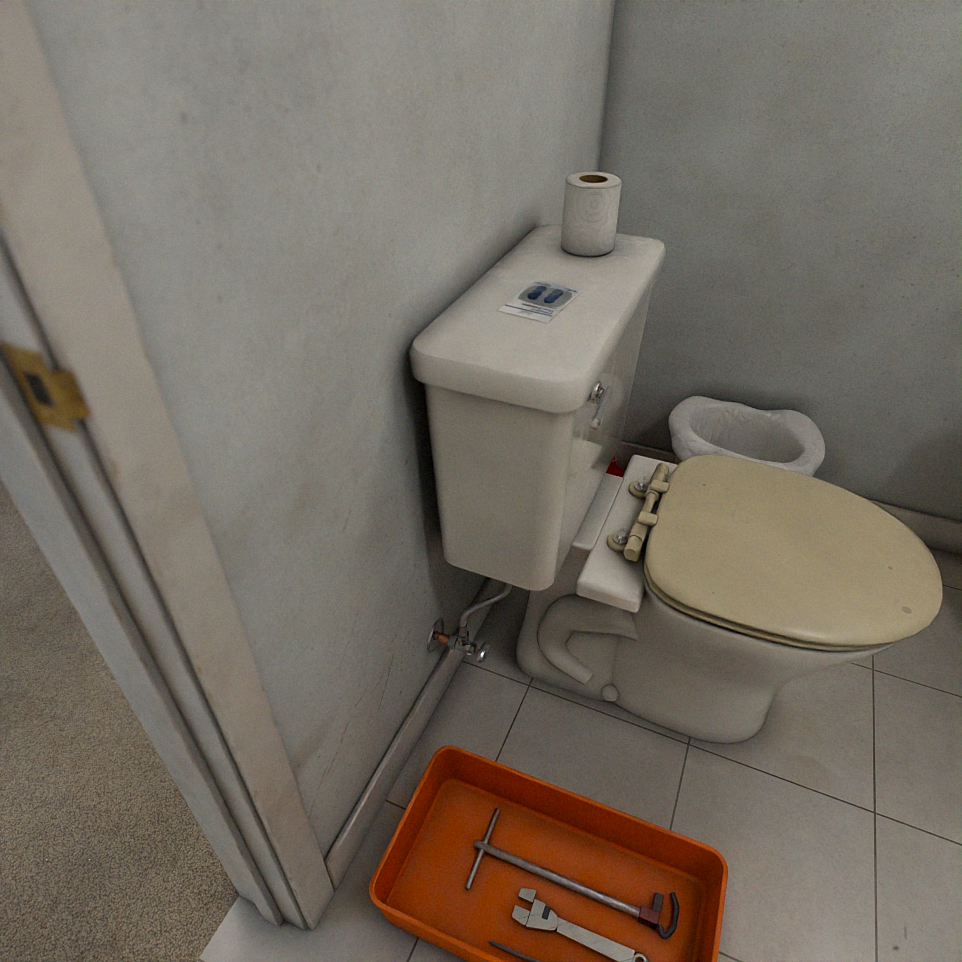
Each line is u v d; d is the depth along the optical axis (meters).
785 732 1.243
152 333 0.474
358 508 0.820
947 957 0.971
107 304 0.422
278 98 0.528
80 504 0.495
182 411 0.518
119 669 0.666
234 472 0.592
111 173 0.415
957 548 1.582
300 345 0.633
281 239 0.572
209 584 0.580
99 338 0.422
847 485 1.614
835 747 1.220
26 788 1.165
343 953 0.977
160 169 0.446
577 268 0.983
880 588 0.948
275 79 0.520
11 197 0.354
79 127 0.390
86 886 1.046
